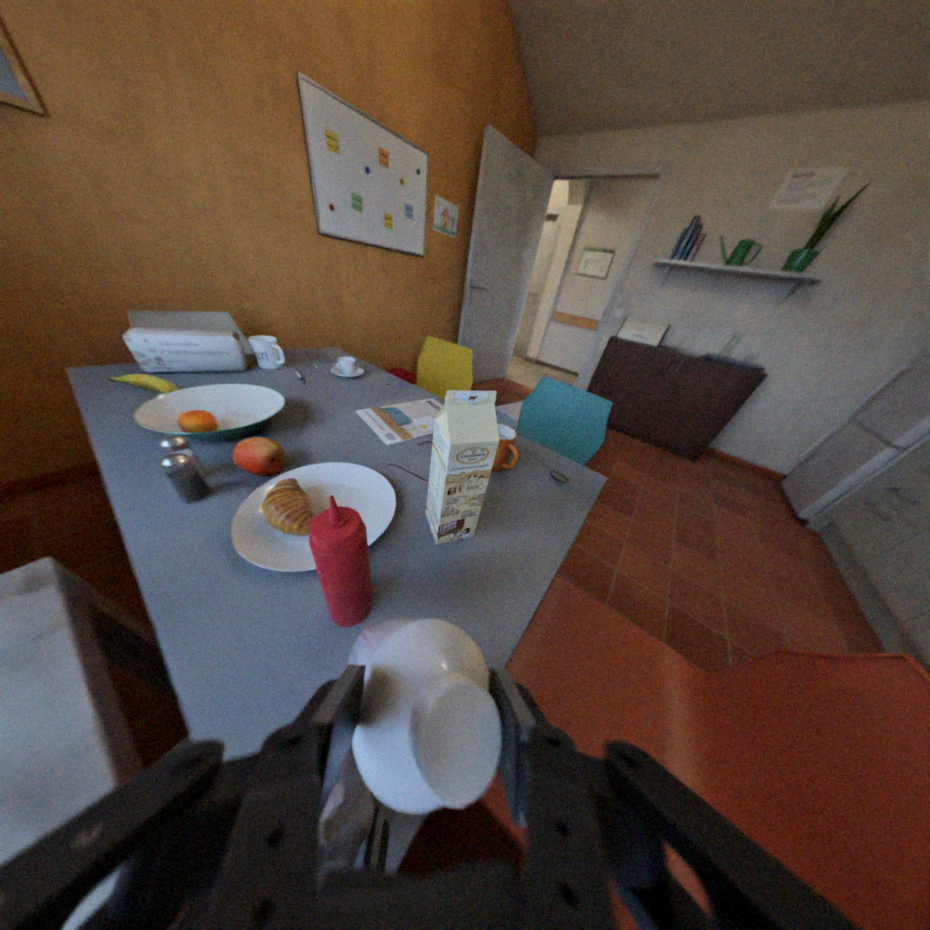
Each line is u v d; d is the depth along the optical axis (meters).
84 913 0.162
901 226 1.677
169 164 1.110
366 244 1.840
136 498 0.433
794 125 1.766
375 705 0.099
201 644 0.294
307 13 1.204
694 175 2.098
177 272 1.257
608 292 3.808
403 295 2.246
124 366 0.797
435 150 1.908
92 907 0.164
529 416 1.304
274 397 0.680
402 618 0.168
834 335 1.984
